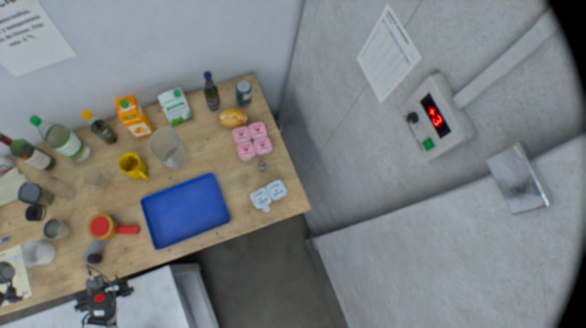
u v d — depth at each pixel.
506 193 0.404
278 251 1.993
